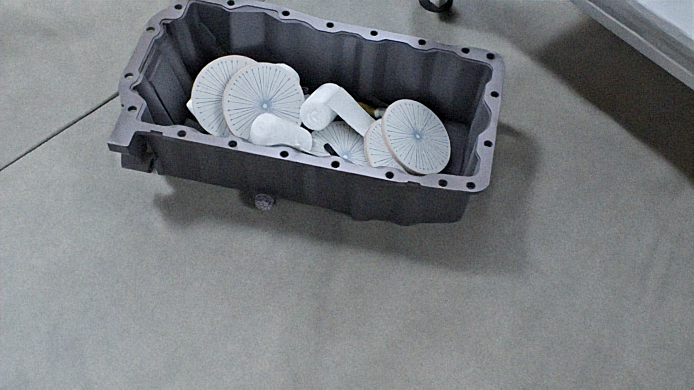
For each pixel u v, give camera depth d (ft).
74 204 3.386
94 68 3.715
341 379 3.080
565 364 3.142
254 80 3.323
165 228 3.349
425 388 3.076
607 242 3.395
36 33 3.795
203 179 3.377
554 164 3.565
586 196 3.495
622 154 3.603
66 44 3.772
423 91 3.539
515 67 3.809
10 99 3.618
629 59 3.854
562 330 3.206
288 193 3.333
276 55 3.576
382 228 3.386
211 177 3.312
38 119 3.575
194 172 3.345
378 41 3.367
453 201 3.161
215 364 3.089
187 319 3.169
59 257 3.272
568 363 3.144
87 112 3.608
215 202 3.415
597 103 3.728
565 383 3.107
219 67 3.312
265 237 3.347
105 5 3.889
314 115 3.335
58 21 3.833
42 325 3.137
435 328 3.189
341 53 3.470
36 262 3.258
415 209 3.206
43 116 3.583
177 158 3.254
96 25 3.831
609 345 3.185
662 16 2.960
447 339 3.170
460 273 3.304
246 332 3.152
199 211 3.392
